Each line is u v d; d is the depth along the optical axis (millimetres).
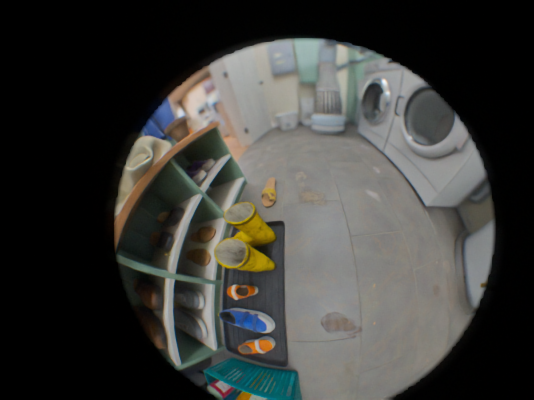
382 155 748
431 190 366
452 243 308
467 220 294
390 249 383
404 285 303
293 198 559
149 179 83
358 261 383
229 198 534
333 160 709
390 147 619
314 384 152
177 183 221
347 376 158
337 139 936
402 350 162
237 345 245
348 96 962
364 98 554
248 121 919
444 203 380
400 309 262
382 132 629
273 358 226
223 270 414
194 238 420
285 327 286
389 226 431
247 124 926
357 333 256
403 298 280
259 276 388
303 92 1009
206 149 372
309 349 247
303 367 205
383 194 521
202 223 479
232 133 1266
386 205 486
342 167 658
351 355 212
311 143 905
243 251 308
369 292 323
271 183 621
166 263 172
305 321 303
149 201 179
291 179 637
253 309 328
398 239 396
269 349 226
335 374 173
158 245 169
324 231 456
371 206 491
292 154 811
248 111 835
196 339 183
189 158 369
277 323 301
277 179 655
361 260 383
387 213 463
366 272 359
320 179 611
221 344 234
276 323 301
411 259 345
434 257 315
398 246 382
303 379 171
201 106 1129
